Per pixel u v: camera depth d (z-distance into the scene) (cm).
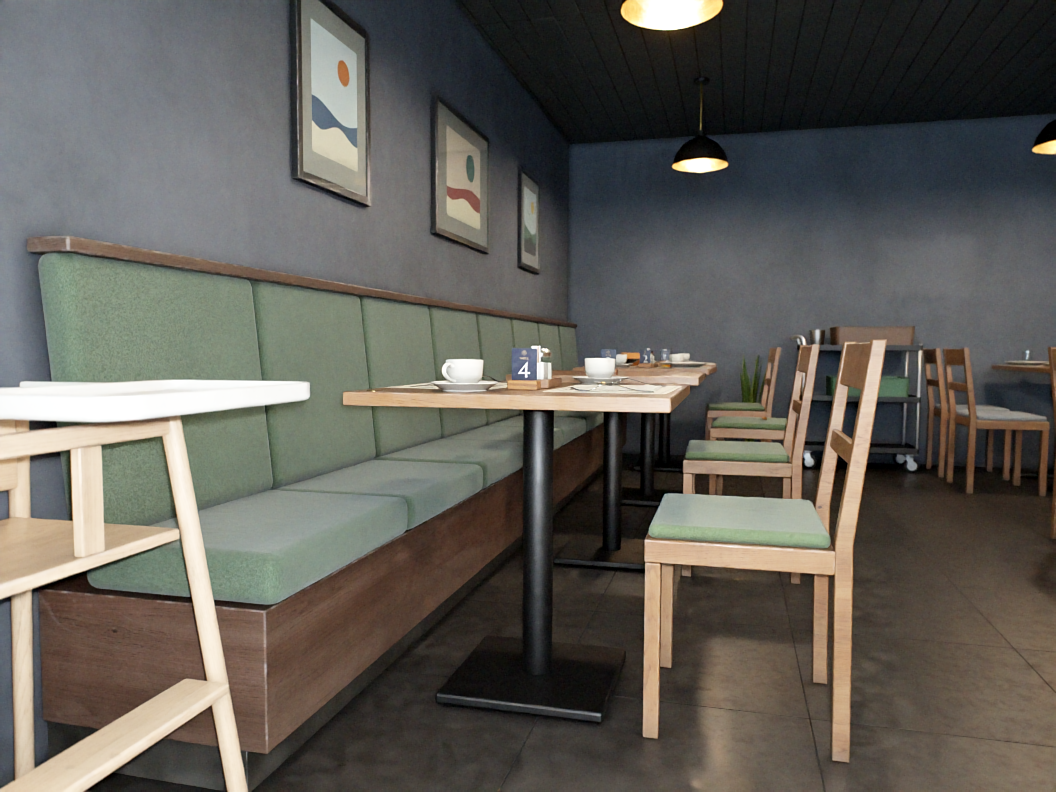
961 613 251.1
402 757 160.9
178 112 191.6
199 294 186.6
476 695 183.1
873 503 432.2
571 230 638.3
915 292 577.0
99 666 152.6
